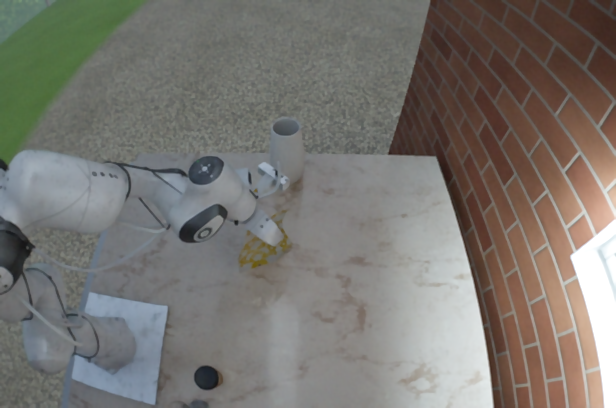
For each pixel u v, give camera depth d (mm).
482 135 906
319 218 1021
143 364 678
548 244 586
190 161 1180
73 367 630
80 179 325
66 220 312
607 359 327
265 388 676
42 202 277
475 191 961
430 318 793
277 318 806
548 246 586
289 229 993
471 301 816
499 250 804
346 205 1055
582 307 434
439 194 1085
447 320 784
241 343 755
